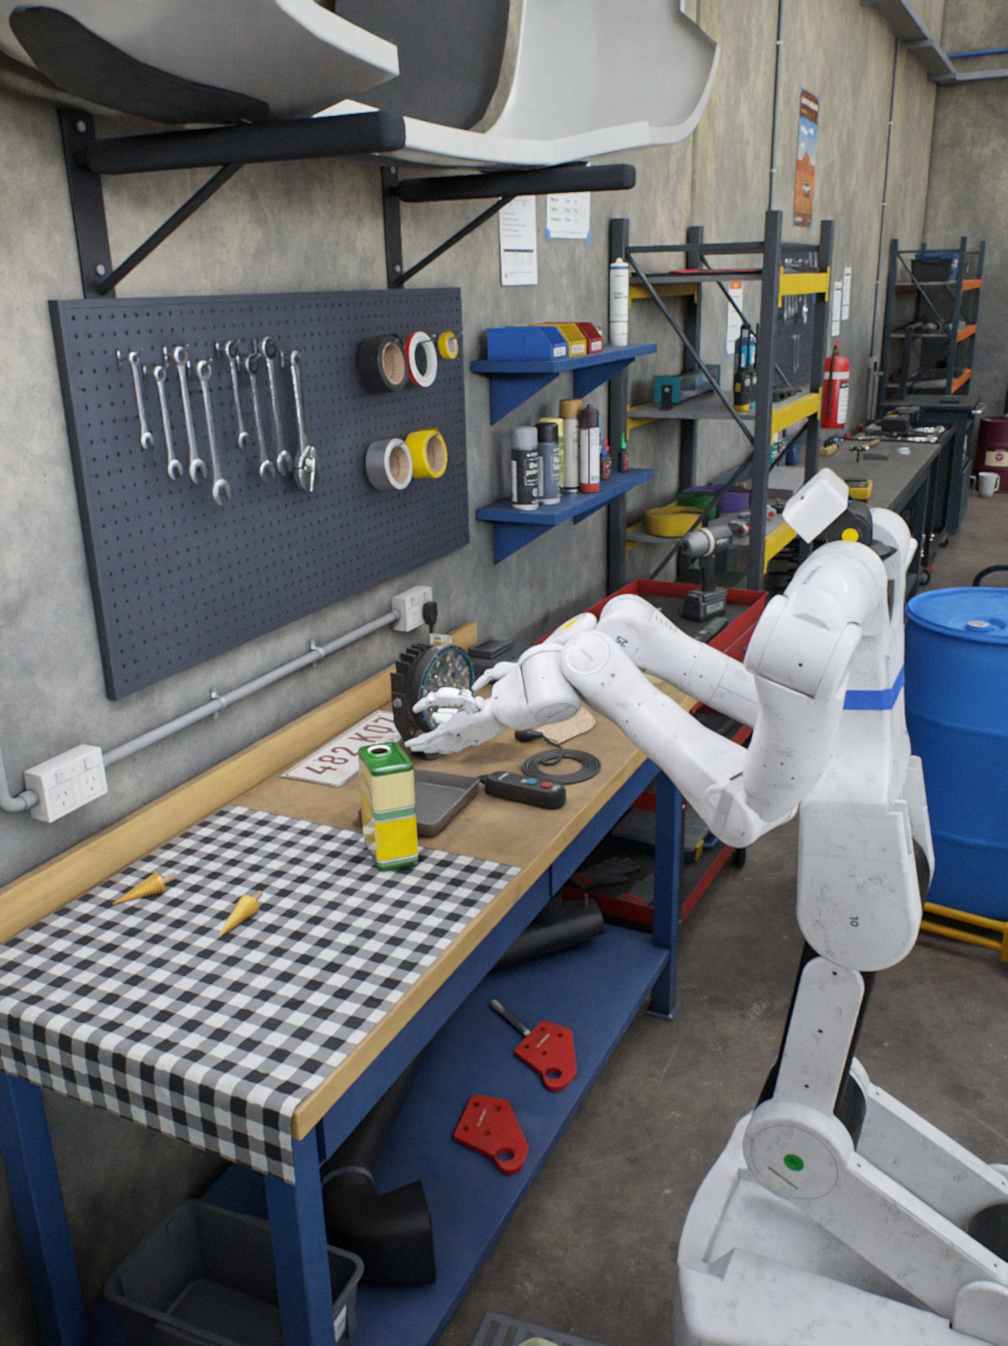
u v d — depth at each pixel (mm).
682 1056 2721
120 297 1705
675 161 3828
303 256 2088
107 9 1160
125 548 1751
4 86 1482
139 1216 2014
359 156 1899
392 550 2461
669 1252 2175
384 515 2414
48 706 1680
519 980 2692
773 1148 1648
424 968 1529
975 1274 1563
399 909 1675
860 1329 1580
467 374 2708
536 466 2784
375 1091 1520
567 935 2752
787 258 5325
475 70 2407
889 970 3035
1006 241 9277
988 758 2923
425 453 2402
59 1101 1802
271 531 2072
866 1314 1602
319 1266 1435
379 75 1321
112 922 1660
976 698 2896
